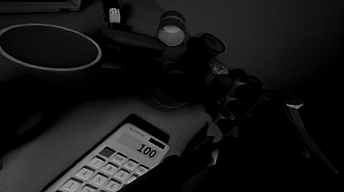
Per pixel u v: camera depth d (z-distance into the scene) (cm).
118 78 23.6
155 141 19.8
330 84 34.0
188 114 27.9
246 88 11.2
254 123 7.9
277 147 5.2
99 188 14.6
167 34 37.5
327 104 37.9
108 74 23.0
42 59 11.1
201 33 43.5
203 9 37.8
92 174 14.8
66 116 17.2
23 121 15.0
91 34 25.1
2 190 12.2
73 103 18.3
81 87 16.3
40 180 13.6
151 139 19.6
